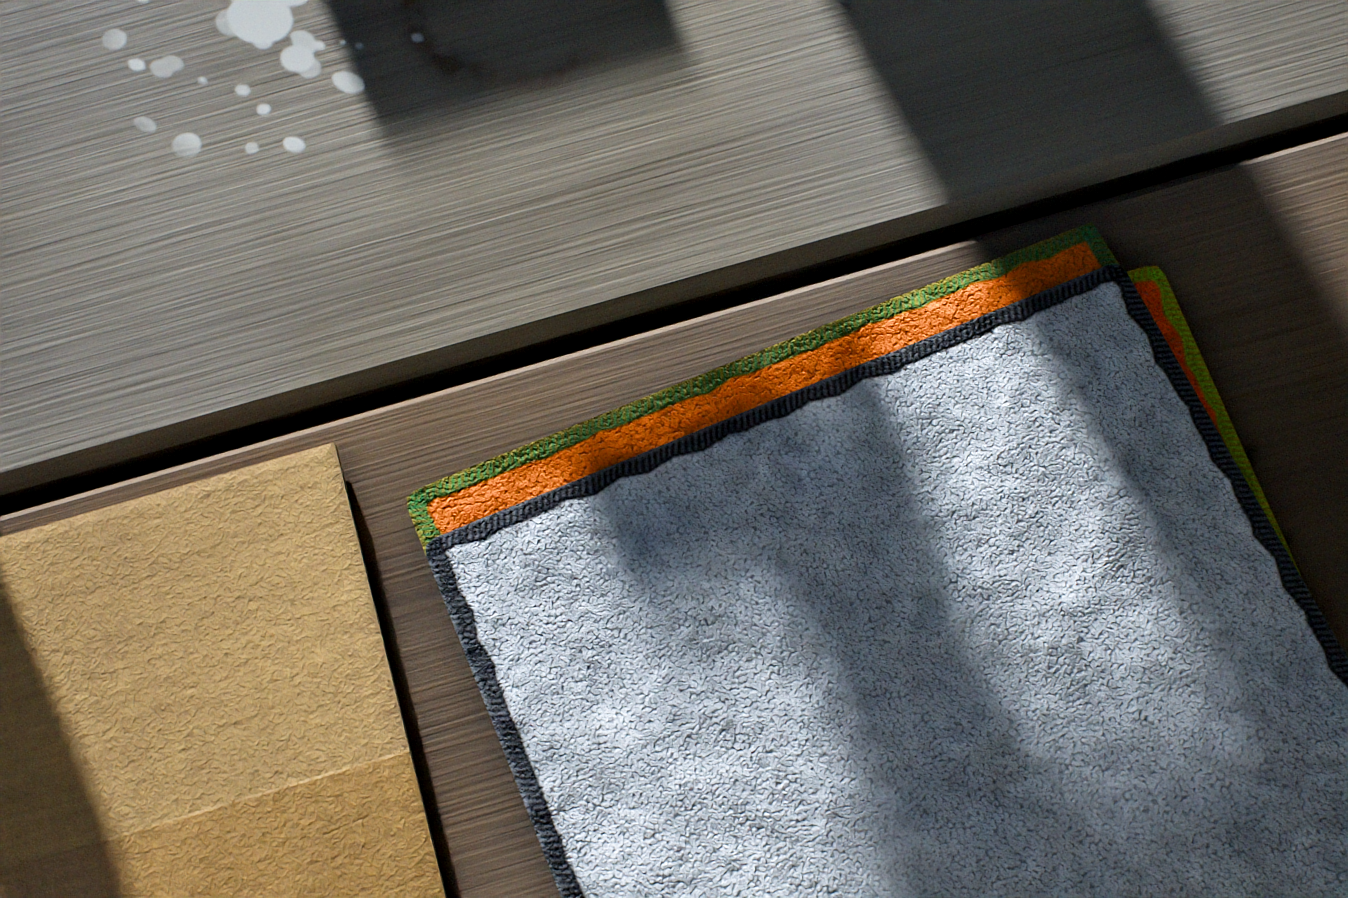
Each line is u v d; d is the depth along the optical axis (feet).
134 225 1.960
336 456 1.837
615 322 1.912
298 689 1.758
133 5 2.054
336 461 1.835
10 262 1.952
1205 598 1.729
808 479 1.788
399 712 1.745
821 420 1.808
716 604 1.750
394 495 1.841
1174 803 1.666
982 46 1.982
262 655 1.771
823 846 1.669
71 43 2.041
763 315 1.888
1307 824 1.654
